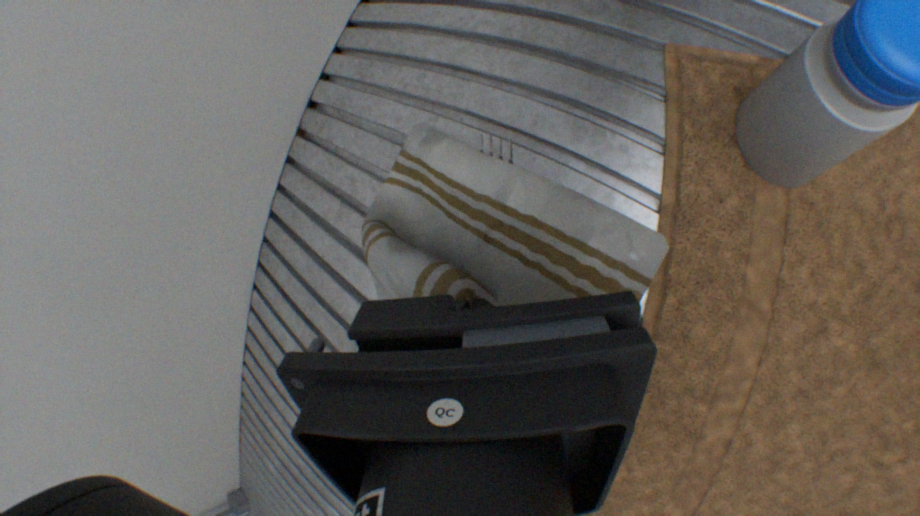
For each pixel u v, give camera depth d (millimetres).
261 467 416
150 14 143
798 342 133
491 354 82
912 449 91
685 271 167
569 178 201
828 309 124
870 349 109
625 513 177
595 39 187
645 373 81
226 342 363
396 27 278
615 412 64
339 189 307
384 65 267
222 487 443
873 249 109
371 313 104
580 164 209
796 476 125
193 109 214
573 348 80
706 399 159
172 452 323
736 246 153
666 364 172
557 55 208
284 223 352
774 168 124
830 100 69
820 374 124
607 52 184
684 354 167
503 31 216
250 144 285
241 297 361
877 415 104
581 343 81
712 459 153
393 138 276
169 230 243
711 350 159
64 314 169
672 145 168
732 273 154
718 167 156
